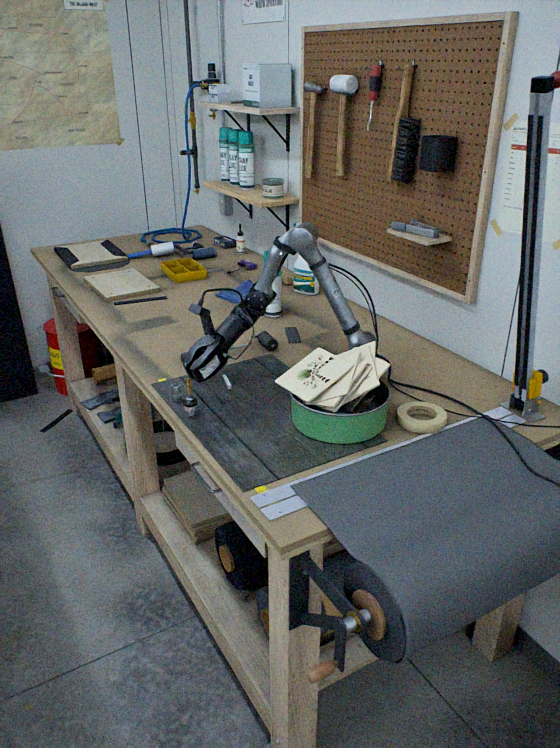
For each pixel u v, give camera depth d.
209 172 3.254
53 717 1.844
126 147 3.510
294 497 1.324
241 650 1.813
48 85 3.193
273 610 1.435
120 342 2.054
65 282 2.603
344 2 2.047
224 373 1.843
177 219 3.807
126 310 2.312
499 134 1.638
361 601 1.160
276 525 1.250
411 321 2.132
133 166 3.571
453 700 1.886
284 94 2.375
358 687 1.926
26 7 3.015
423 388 1.744
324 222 2.401
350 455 1.467
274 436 1.537
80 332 3.425
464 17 1.620
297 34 2.310
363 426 1.487
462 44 1.650
